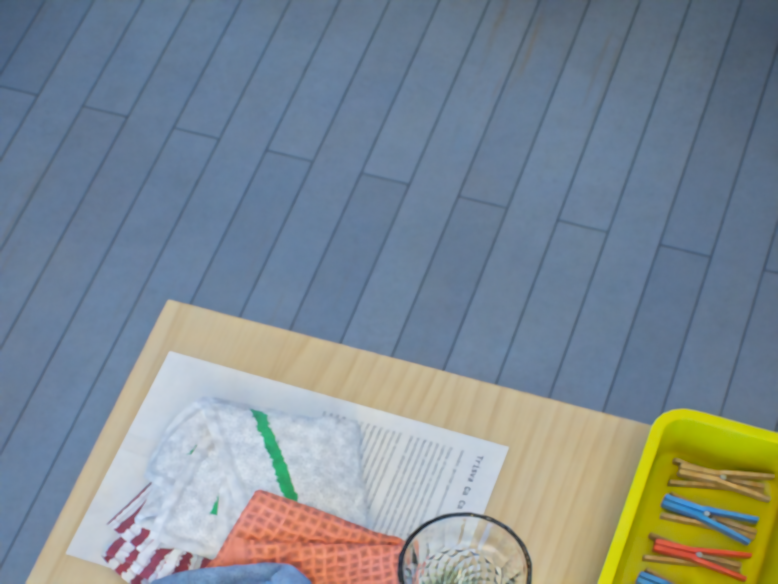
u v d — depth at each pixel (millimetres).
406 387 988
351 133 2042
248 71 2098
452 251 1948
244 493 889
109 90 2092
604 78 2070
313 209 1987
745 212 1960
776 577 869
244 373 996
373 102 2065
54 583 933
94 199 2007
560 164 2006
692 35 2099
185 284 1940
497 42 2106
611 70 2076
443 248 1951
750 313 1889
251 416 921
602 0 2134
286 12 2145
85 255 1966
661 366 1859
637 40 2099
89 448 1835
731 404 1831
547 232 1956
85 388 1874
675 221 1957
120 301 1931
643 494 940
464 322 1898
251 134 2047
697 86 2058
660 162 2001
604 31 2108
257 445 909
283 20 2139
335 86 2080
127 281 1945
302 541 874
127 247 1969
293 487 890
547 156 2012
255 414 924
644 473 880
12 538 1784
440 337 1890
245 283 1937
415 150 2025
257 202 1995
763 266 1921
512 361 1870
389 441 969
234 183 2011
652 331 1882
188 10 2154
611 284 1916
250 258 1955
